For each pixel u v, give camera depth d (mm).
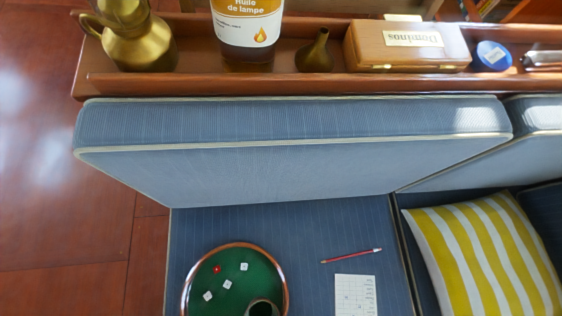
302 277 680
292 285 671
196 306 624
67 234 1033
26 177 1090
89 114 323
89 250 1022
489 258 655
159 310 979
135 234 1062
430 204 796
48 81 1256
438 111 388
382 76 369
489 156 482
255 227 711
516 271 647
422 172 539
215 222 703
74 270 992
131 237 1061
